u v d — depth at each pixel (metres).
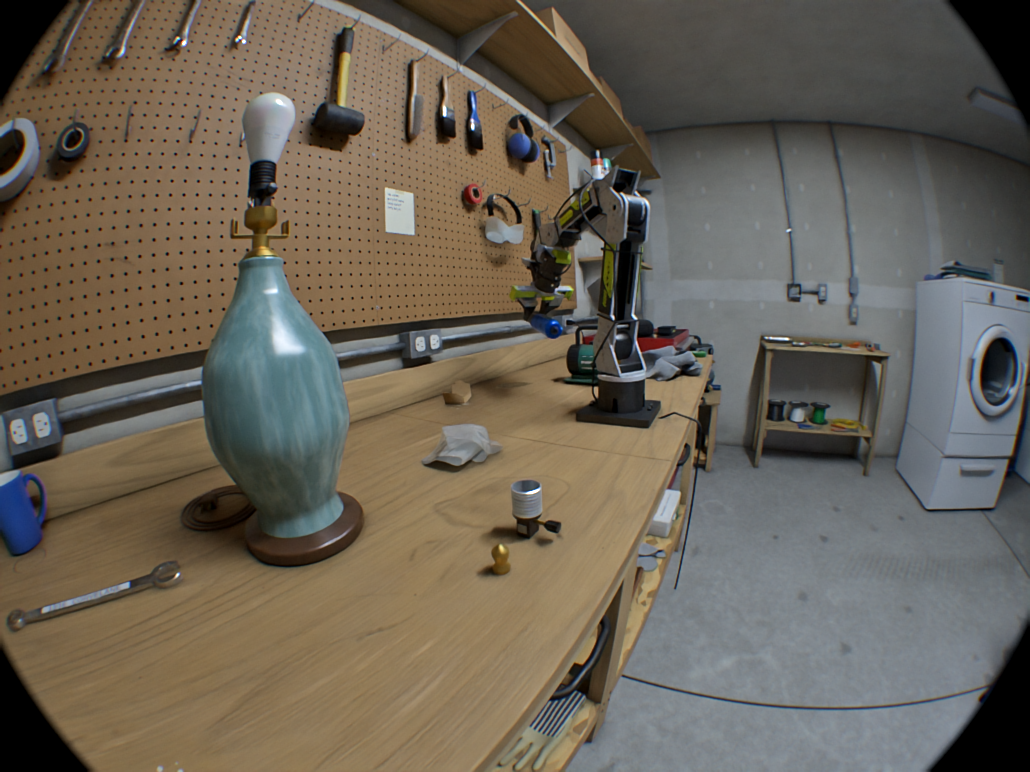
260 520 0.295
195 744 0.077
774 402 2.209
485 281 1.092
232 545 0.290
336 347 0.721
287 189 0.559
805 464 2.037
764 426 2.087
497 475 0.476
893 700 0.338
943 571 0.647
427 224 0.877
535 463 0.507
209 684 0.126
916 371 1.406
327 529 0.310
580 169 1.737
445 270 0.946
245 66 0.408
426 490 0.439
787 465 2.085
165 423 0.425
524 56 1.025
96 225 0.271
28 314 0.187
